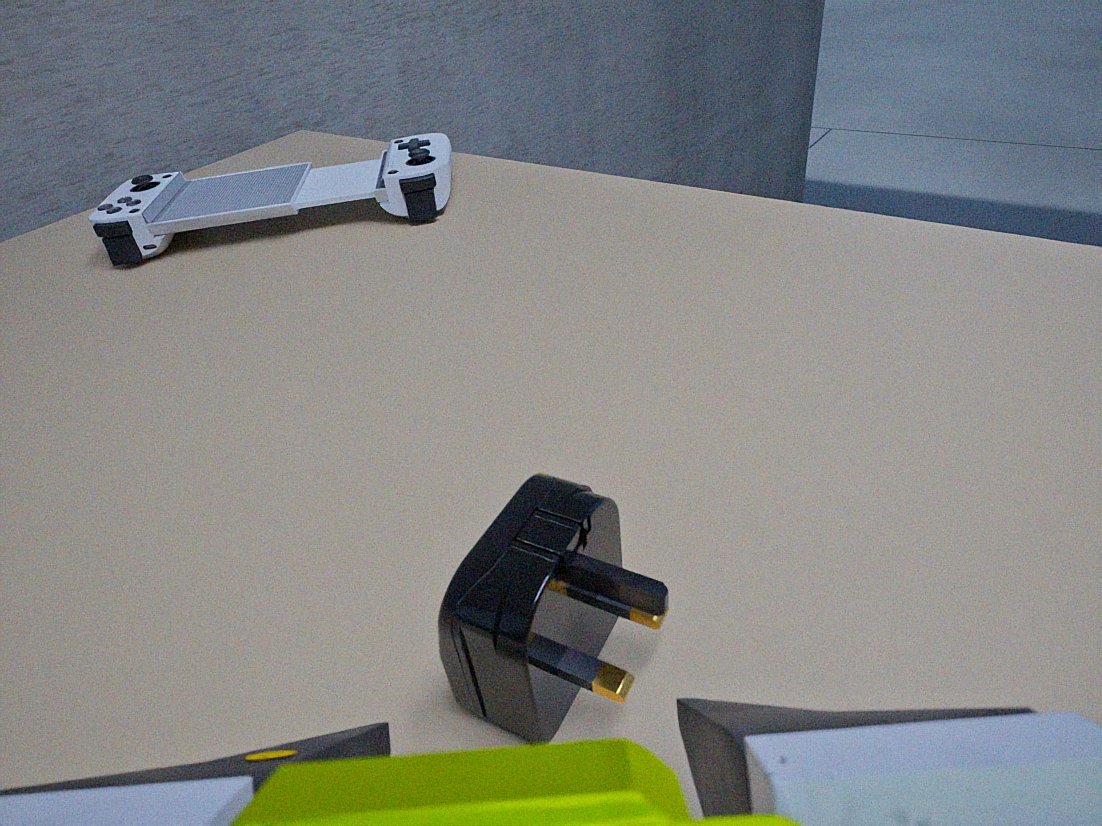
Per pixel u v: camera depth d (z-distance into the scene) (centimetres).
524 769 5.3
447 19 91.1
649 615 18.1
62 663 22.0
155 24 64.8
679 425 27.6
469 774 5.3
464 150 100.2
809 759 7.6
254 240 48.1
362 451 28.6
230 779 8.4
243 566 24.3
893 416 26.6
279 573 23.9
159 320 40.1
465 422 29.3
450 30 92.0
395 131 89.7
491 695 17.4
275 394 32.7
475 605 15.8
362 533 24.9
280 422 30.9
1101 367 27.4
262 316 39.1
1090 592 19.8
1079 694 17.6
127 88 64.5
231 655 21.5
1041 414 25.7
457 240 44.2
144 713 20.3
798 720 9.5
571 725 18.5
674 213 43.6
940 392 27.4
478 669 16.9
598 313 35.1
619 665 19.7
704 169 161.7
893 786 7.1
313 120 80.2
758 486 24.5
